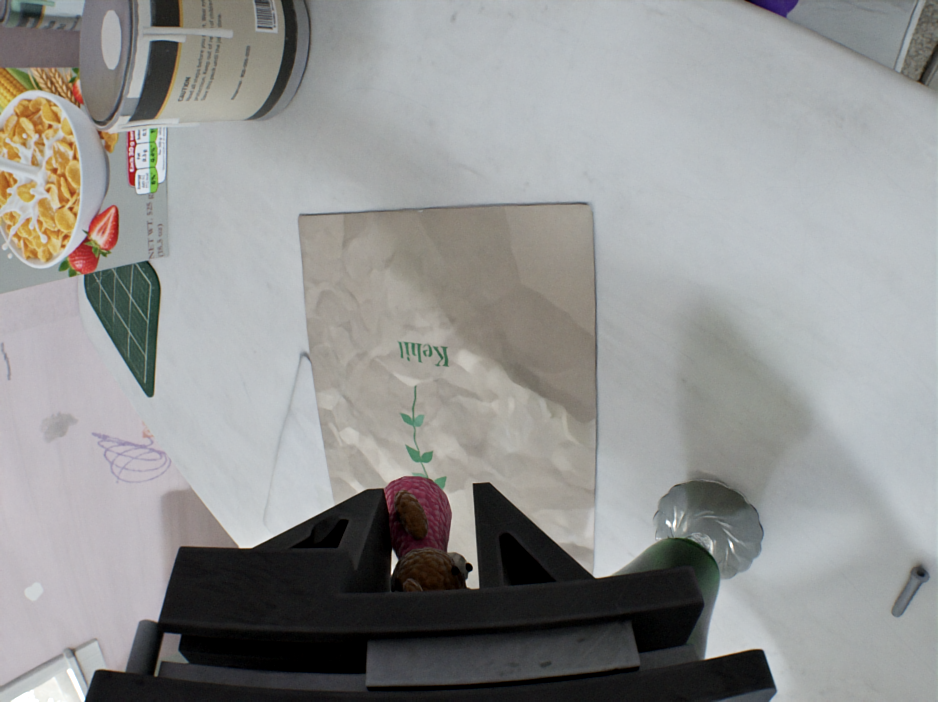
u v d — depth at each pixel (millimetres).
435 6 293
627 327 278
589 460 307
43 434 886
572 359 298
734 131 225
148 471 1160
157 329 592
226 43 308
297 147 385
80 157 429
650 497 292
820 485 237
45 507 959
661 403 277
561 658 81
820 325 223
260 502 541
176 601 86
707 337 255
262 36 325
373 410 395
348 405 410
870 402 216
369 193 355
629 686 74
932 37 652
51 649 1147
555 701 73
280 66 346
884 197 195
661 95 239
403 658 82
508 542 131
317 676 84
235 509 582
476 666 81
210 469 594
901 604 215
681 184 245
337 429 424
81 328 859
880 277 203
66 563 1071
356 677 84
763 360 242
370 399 395
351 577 96
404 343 362
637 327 275
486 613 86
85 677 1288
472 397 341
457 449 359
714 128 230
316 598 88
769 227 227
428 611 86
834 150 202
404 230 343
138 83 278
